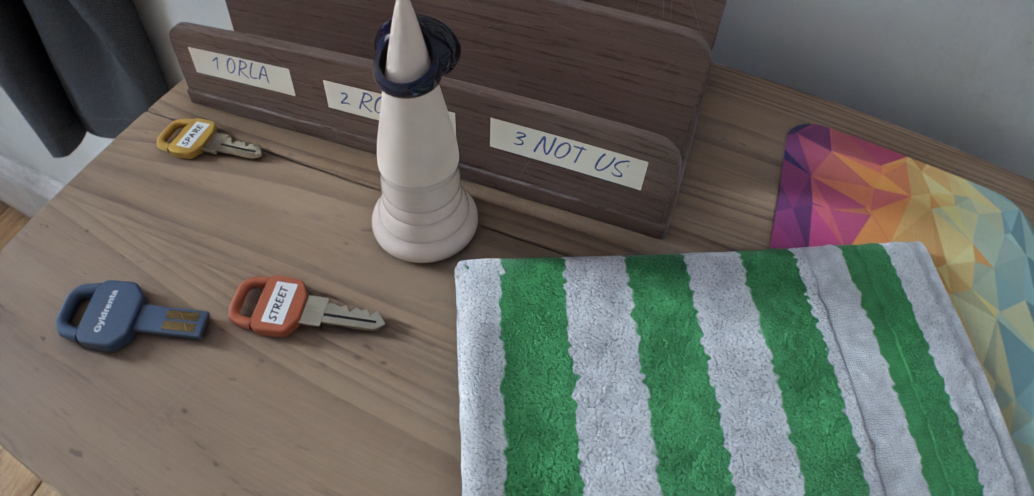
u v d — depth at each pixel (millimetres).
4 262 225
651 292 221
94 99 587
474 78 271
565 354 204
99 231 238
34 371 195
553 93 262
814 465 181
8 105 882
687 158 267
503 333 207
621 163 222
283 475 181
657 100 245
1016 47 268
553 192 249
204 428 188
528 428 187
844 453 183
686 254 236
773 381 199
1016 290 236
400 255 230
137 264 229
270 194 255
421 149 197
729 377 200
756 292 222
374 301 223
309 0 268
